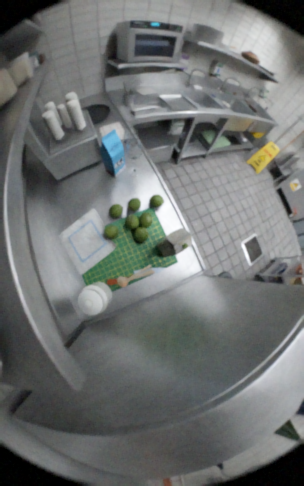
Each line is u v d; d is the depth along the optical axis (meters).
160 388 0.131
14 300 0.082
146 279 0.650
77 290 0.610
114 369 0.205
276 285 0.230
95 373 0.199
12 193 0.109
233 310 0.253
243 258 1.635
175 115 0.882
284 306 0.159
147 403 0.106
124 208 0.695
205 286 0.486
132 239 0.672
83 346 0.345
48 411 0.073
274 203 1.865
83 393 0.136
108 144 0.506
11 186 0.108
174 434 0.057
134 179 0.727
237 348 0.148
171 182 1.707
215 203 1.719
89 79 0.679
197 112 0.890
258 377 0.079
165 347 0.238
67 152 0.534
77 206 0.676
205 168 1.802
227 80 0.939
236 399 0.071
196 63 0.707
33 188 0.583
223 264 1.596
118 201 0.699
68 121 0.476
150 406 0.100
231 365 0.123
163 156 1.594
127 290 0.634
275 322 0.144
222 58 0.584
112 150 0.539
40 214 0.608
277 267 1.417
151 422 0.072
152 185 0.730
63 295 0.558
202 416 0.066
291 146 1.465
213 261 1.590
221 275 0.539
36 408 0.069
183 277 0.666
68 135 0.525
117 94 0.879
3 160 0.102
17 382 0.059
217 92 1.073
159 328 0.332
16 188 0.118
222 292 0.367
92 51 0.391
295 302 0.145
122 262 0.650
